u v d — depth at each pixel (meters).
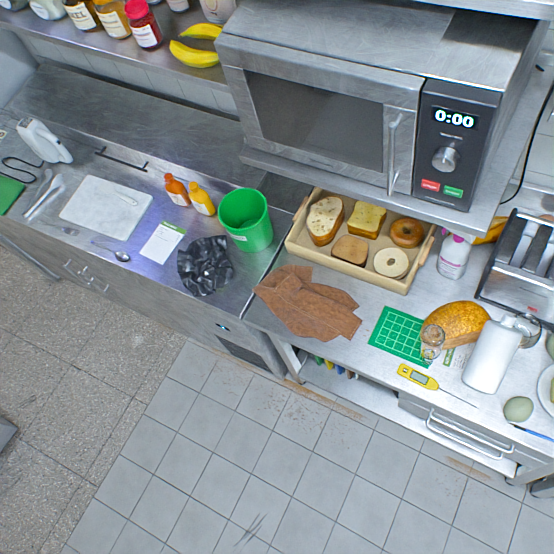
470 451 2.001
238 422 2.405
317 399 2.384
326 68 0.890
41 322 2.828
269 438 2.349
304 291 1.587
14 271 3.006
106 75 2.157
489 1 0.813
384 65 0.867
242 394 2.457
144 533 2.278
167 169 1.899
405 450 2.229
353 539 2.125
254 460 2.321
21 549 2.346
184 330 2.413
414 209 1.095
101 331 2.739
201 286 1.679
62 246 1.977
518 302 1.418
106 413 2.540
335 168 1.133
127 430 2.485
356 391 2.169
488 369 1.332
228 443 2.373
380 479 2.199
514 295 1.397
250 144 1.213
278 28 0.949
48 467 2.480
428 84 0.835
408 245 1.604
